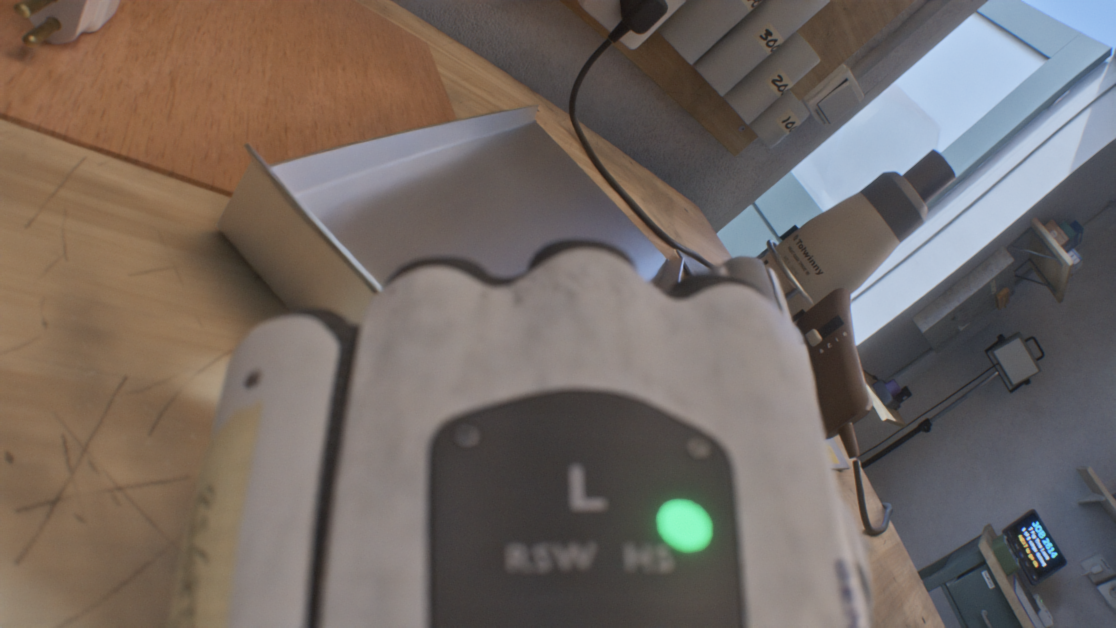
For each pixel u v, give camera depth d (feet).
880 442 8.112
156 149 0.570
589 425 0.191
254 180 0.542
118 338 0.429
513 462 0.181
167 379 0.447
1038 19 4.750
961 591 5.193
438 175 1.027
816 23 2.156
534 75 2.041
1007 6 5.020
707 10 1.798
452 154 1.124
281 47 0.907
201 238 0.566
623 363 0.219
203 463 0.187
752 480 0.185
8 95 0.448
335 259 0.553
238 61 0.789
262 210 0.553
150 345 0.452
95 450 0.361
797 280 1.692
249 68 0.800
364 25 1.231
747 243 6.747
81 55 0.547
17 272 0.380
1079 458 6.145
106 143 0.515
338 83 0.975
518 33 1.881
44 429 0.337
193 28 0.748
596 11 1.682
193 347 0.487
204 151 0.629
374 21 1.290
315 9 1.100
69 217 0.446
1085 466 5.629
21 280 0.379
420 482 0.172
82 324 0.407
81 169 0.483
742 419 0.207
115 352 0.420
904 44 2.474
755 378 0.225
